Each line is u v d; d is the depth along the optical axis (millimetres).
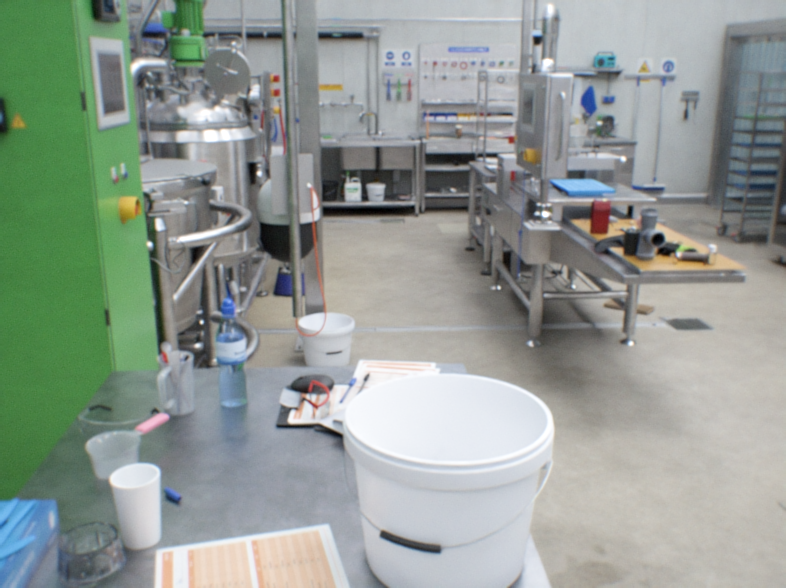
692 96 9630
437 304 5788
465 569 1142
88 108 2056
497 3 9183
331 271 6727
